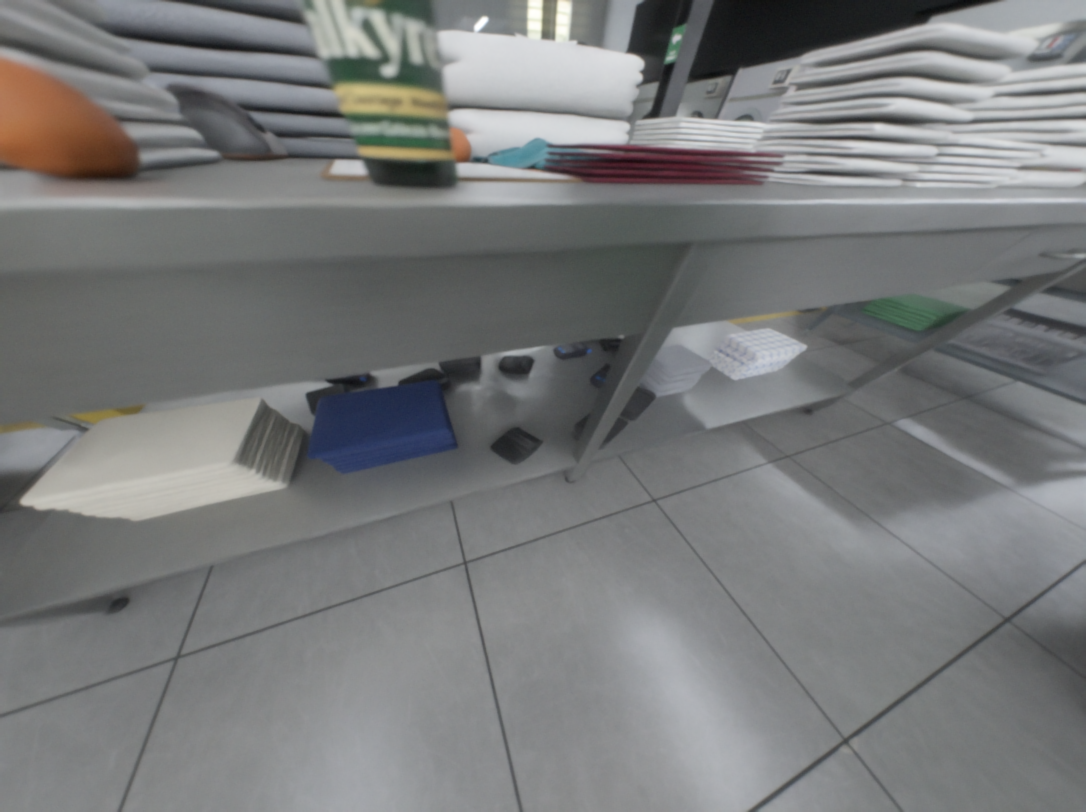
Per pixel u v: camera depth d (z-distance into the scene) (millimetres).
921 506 892
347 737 506
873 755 511
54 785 458
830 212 240
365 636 610
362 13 121
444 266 205
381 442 614
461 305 237
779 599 688
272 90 389
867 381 990
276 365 232
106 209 117
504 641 612
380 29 125
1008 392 1372
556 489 893
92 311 165
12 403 195
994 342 1323
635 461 986
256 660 576
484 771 483
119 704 526
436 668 577
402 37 129
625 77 459
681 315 341
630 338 370
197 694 539
